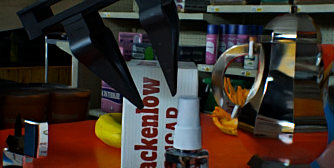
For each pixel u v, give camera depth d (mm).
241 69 2563
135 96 451
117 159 705
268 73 659
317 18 2651
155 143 516
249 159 733
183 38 3323
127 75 458
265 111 651
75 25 433
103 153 734
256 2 2662
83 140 811
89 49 427
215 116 894
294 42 645
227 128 884
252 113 665
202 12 2977
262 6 2524
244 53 705
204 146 802
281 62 653
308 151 646
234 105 718
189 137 442
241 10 2614
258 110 655
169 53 426
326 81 662
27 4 945
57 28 467
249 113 672
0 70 4868
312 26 654
